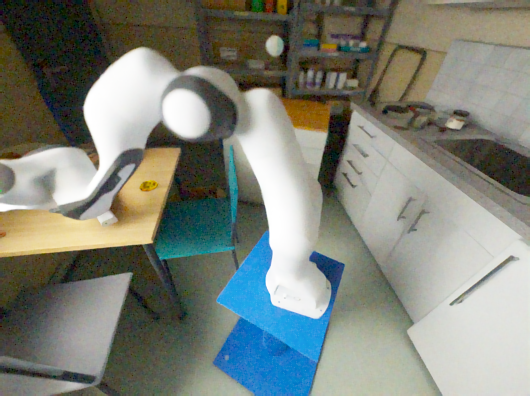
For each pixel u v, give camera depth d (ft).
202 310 4.145
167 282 3.254
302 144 5.057
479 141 3.887
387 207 4.391
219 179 7.421
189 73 1.072
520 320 2.283
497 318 2.490
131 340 3.712
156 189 3.107
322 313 2.208
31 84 4.062
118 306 2.738
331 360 3.645
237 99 1.224
